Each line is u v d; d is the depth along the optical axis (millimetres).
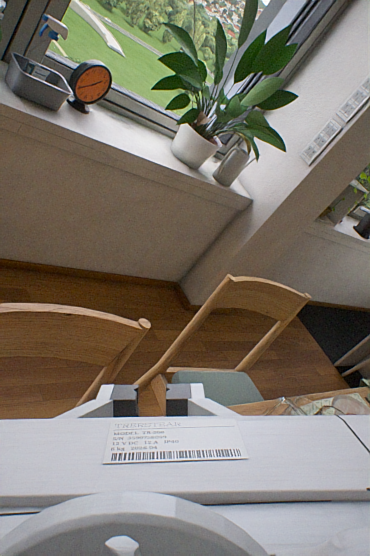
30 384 1635
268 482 107
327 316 3865
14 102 1508
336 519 99
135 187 1989
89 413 159
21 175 1696
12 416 1508
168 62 1746
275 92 2068
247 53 2024
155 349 2188
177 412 173
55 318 783
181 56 1770
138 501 79
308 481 107
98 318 825
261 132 2072
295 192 2250
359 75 2088
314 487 105
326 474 110
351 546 74
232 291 1335
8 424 133
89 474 110
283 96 2079
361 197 2987
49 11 1647
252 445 122
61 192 1832
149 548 76
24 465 113
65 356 871
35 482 107
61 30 1530
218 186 2199
